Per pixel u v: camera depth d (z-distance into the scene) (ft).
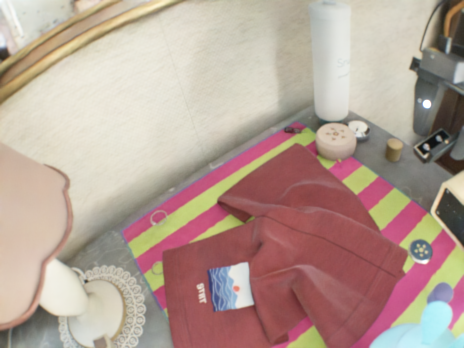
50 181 0.704
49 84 0.906
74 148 1.160
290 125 1.805
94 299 1.110
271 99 1.766
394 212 1.319
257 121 1.809
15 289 0.511
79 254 1.407
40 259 0.578
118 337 1.101
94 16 0.815
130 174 1.459
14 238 0.523
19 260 0.527
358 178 1.475
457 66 0.676
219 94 1.515
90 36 0.837
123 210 1.559
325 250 1.212
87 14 0.776
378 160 1.539
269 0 1.296
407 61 2.469
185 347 1.046
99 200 1.415
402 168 1.482
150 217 1.496
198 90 1.420
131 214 1.532
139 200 1.596
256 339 1.041
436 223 1.244
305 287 1.036
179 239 1.387
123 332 1.115
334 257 1.191
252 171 1.536
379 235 1.146
